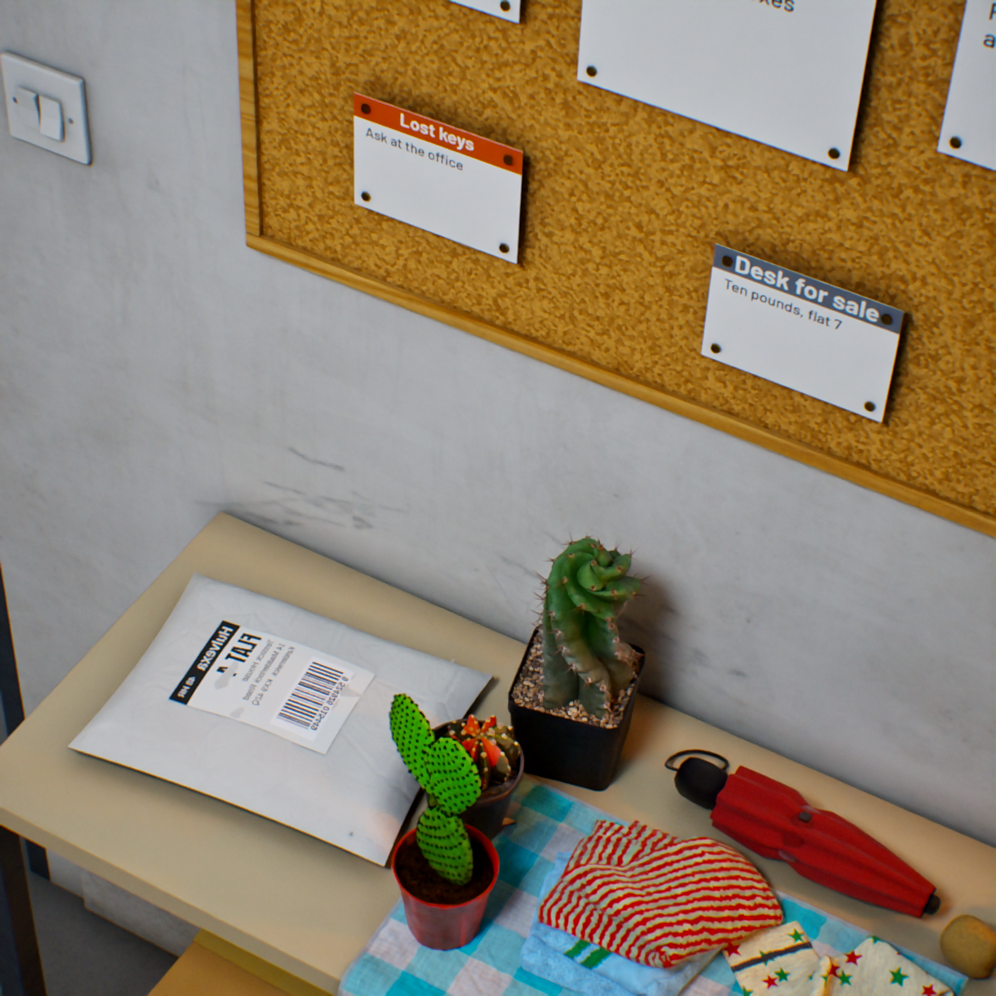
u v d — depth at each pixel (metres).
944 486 1.737
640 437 1.880
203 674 2.000
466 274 1.856
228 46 1.848
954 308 1.633
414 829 1.846
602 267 1.778
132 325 2.124
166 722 1.964
